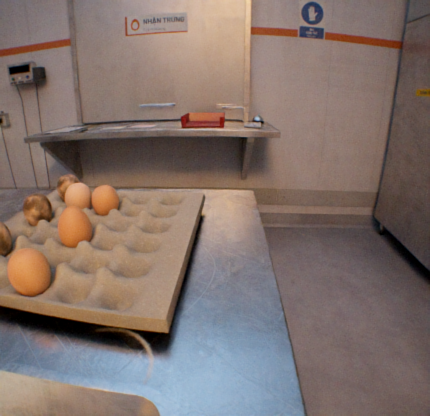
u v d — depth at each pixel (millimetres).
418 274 1611
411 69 1531
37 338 216
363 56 1727
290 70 1818
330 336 1217
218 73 1828
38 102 1946
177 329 237
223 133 1502
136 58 1807
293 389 179
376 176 2086
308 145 2029
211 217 454
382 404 874
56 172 2228
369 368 1027
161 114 1966
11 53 1826
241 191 569
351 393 932
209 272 317
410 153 1616
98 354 207
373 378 980
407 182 1661
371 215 2224
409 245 1625
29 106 2001
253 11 1668
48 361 195
